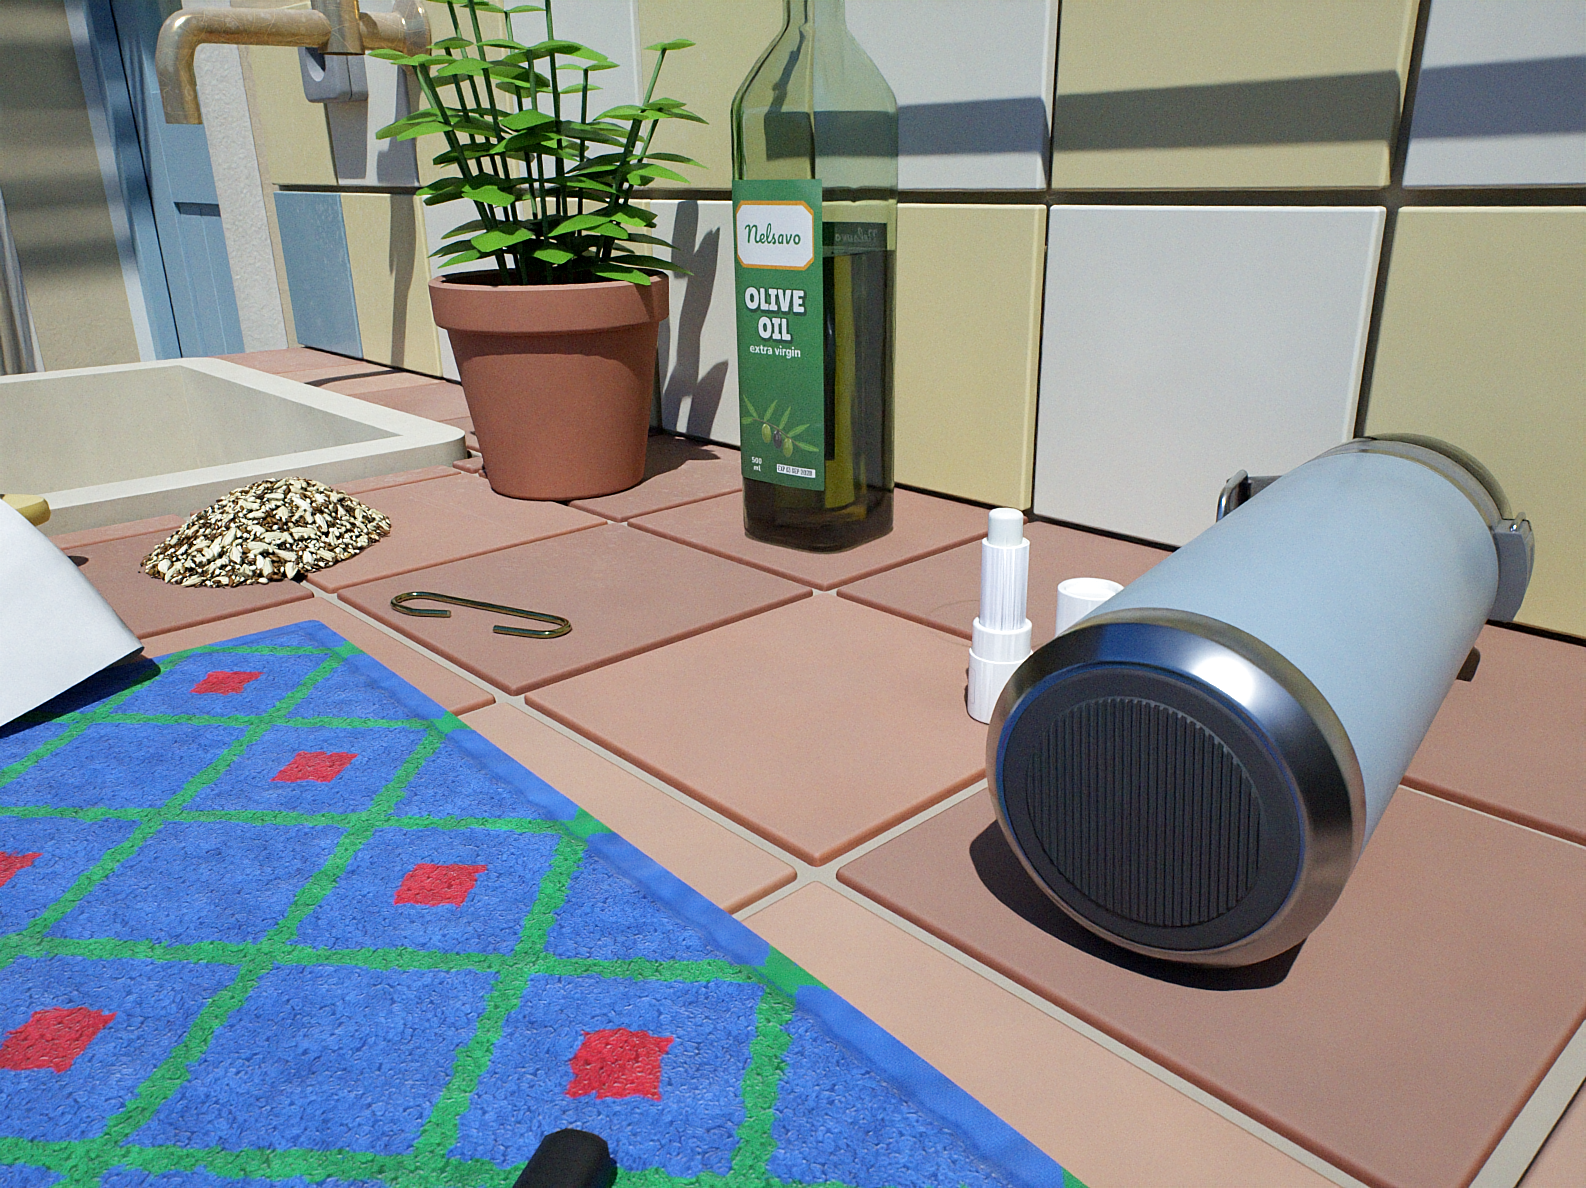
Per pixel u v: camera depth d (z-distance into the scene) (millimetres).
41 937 287
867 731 389
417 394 988
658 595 516
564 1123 228
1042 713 263
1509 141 423
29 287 2079
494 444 658
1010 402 604
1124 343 549
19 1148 226
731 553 571
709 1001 259
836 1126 225
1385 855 318
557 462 652
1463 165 435
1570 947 281
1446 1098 237
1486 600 366
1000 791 276
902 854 321
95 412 1041
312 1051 248
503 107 872
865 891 308
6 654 394
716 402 775
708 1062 242
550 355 624
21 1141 228
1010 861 317
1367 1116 233
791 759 371
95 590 422
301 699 412
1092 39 526
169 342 2206
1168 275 526
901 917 300
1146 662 246
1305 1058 247
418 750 374
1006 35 556
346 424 843
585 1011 257
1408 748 280
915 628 474
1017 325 590
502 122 578
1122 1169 221
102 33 2035
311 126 1107
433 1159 220
